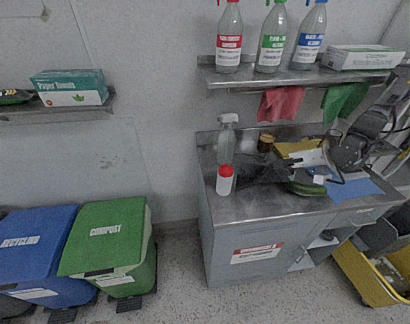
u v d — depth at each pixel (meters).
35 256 0.791
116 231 0.873
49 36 0.609
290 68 0.680
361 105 0.881
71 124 0.810
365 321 1.100
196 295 1.194
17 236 0.853
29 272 0.755
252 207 0.675
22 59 0.638
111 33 0.629
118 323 1.088
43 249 0.810
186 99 0.819
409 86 0.490
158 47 0.675
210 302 1.167
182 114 0.863
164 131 0.908
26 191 1.019
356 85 0.650
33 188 1.013
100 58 0.671
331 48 0.676
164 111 0.840
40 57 0.642
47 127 0.803
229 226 0.636
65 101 0.640
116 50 0.662
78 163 0.950
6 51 0.618
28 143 0.838
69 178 1.005
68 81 0.599
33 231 0.872
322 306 1.154
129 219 0.923
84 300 1.105
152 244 1.220
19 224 0.898
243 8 0.638
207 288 1.224
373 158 1.301
